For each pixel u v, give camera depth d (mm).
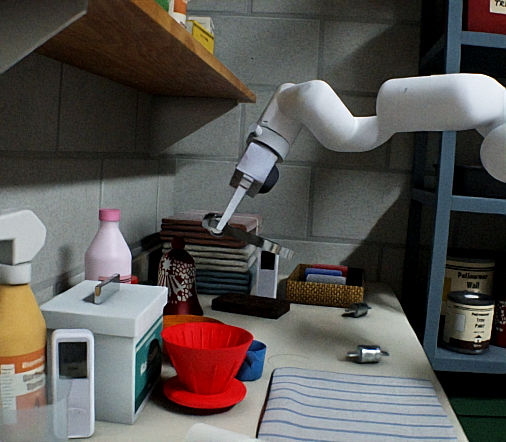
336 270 1449
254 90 1648
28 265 599
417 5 1574
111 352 674
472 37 1184
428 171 1617
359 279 1543
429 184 1619
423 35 1545
